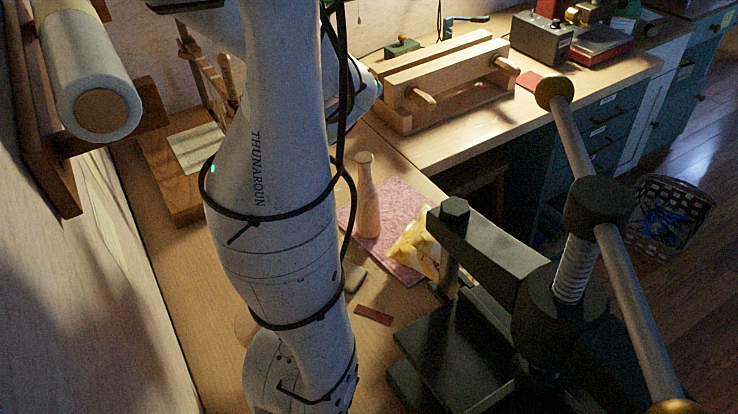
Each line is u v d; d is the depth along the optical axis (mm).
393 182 1168
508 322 699
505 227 1916
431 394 737
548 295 514
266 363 466
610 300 1961
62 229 406
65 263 368
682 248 2036
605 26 1624
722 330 1840
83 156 743
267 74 242
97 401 298
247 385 472
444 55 1379
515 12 1868
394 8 1636
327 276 364
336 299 387
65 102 400
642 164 2563
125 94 422
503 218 1904
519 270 554
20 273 267
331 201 337
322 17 313
